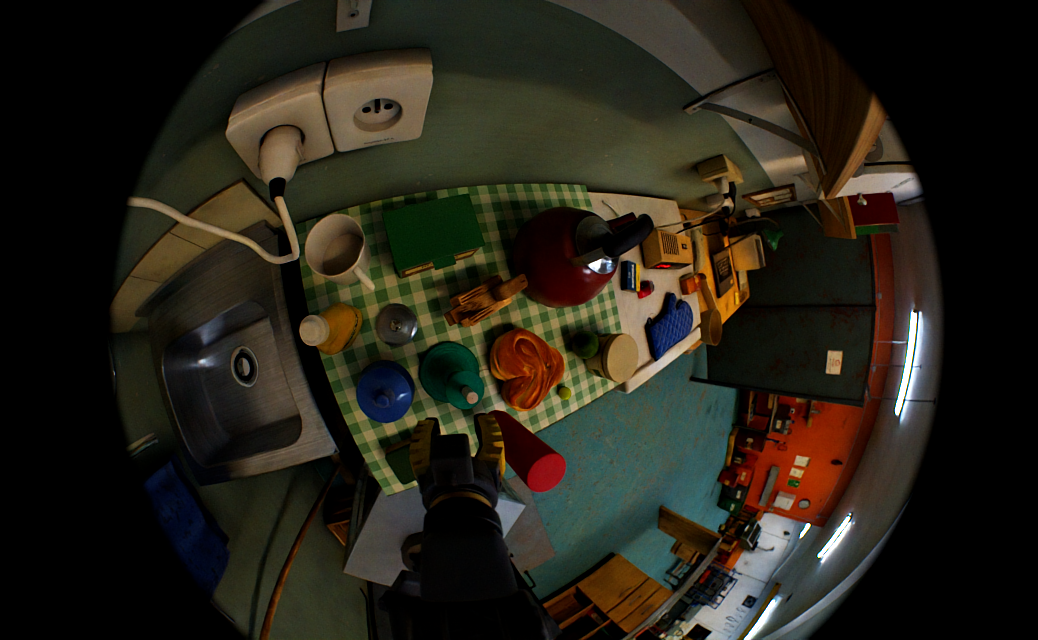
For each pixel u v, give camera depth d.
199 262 0.143
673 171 0.500
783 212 1.094
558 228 0.354
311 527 0.570
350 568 0.357
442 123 0.219
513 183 0.455
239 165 0.100
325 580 0.412
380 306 0.348
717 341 0.913
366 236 0.332
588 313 0.533
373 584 0.653
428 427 0.203
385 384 0.289
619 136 0.324
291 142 0.093
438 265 0.321
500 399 0.443
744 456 3.188
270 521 0.364
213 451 0.185
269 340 0.333
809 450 2.173
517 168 0.392
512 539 1.400
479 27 0.098
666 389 2.124
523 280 0.377
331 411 0.339
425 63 0.107
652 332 0.644
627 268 0.591
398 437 0.359
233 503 0.243
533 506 1.471
